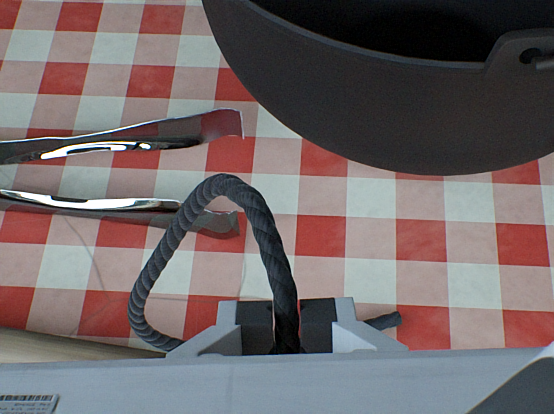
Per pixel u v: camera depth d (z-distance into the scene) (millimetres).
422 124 407
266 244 266
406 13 581
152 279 367
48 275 486
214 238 497
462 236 495
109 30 585
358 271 484
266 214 271
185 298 477
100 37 582
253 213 271
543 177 515
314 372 211
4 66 570
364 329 247
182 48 575
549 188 511
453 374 209
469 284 479
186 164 525
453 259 487
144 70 566
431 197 509
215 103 550
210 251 493
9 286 483
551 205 505
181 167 524
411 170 448
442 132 410
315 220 502
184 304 475
